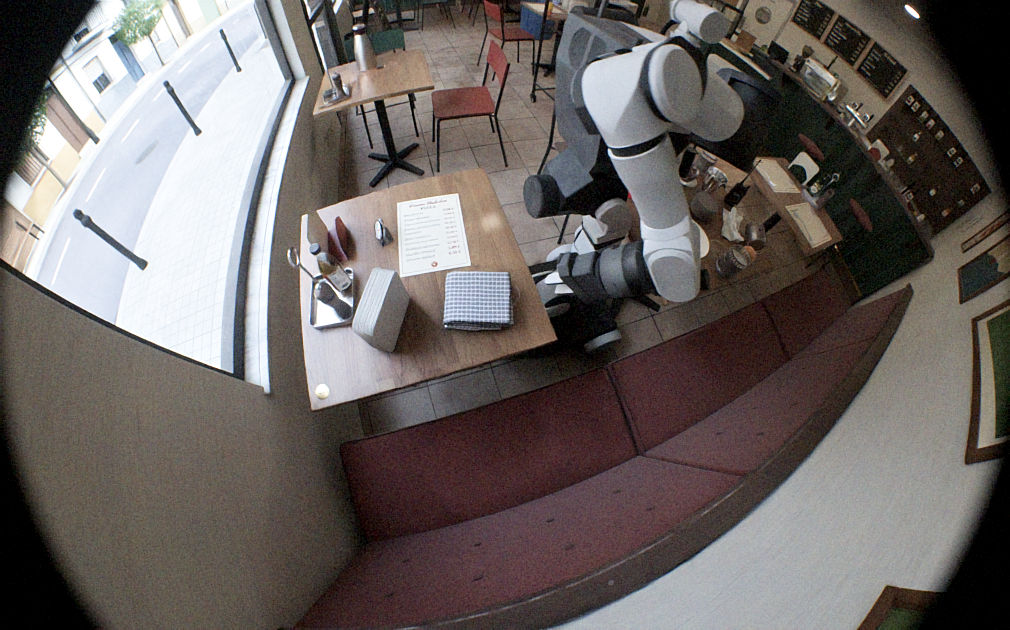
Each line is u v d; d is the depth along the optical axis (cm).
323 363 73.7
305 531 61.6
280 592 40.3
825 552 20.9
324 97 122.2
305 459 77.9
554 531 63.7
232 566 32.5
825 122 165.2
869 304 111.2
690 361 112.9
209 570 26.8
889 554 11.4
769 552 29.6
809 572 20.0
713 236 101.6
